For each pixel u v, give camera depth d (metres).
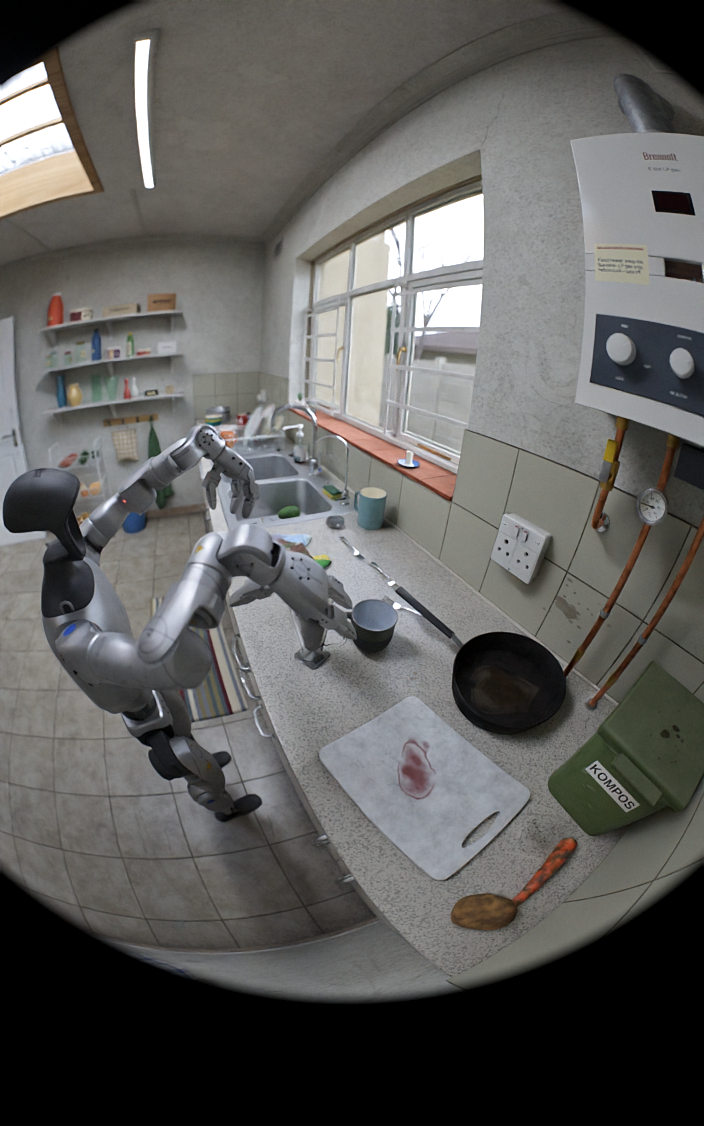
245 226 1.961
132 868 0.309
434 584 0.824
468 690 0.505
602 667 0.448
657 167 0.123
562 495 0.551
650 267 0.218
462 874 0.174
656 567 0.369
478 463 0.750
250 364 2.712
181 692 1.205
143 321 2.131
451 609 0.732
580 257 0.410
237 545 0.354
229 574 0.356
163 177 1.023
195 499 2.906
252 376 2.752
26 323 1.562
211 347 2.496
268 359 2.455
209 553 0.351
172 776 0.434
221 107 0.579
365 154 0.900
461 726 0.435
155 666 0.236
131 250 1.823
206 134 0.746
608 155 0.178
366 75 0.461
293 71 0.430
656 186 0.145
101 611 0.370
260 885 0.420
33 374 1.763
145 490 0.559
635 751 0.170
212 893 0.334
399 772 0.352
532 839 0.200
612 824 0.138
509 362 0.632
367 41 0.280
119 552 2.165
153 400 2.418
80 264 1.638
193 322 2.341
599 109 0.170
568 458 0.540
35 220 0.858
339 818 0.283
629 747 0.180
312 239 1.463
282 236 1.916
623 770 0.159
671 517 0.346
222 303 2.391
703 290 0.162
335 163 1.087
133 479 0.538
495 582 0.729
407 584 0.823
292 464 1.648
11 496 0.268
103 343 2.025
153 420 2.432
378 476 1.176
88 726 0.854
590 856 0.121
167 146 0.754
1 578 1.475
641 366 0.274
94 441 2.060
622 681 0.398
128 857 0.351
